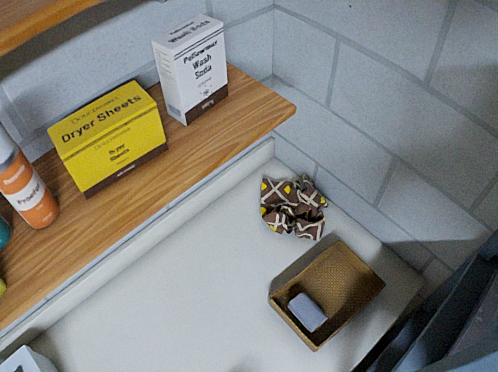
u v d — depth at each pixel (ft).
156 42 1.633
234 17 2.332
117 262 2.973
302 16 2.398
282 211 3.377
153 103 1.622
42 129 1.825
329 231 3.314
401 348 2.908
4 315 1.362
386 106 2.326
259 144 3.573
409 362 1.839
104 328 2.802
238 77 2.223
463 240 2.423
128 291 3.000
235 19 2.351
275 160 3.795
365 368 3.877
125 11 1.751
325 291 2.971
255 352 2.708
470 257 2.374
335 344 2.724
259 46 2.704
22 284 1.453
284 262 3.150
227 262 3.159
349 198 3.275
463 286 2.083
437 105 1.999
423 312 3.086
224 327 2.828
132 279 3.065
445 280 2.825
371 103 2.415
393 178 2.679
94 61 1.814
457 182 2.197
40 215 1.547
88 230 1.620
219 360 2.672
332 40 2.329
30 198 1.450
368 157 2.763
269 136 3.642
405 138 2.356
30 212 1.500
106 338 2.752
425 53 1.850
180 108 1.897
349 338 2.747
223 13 2.243
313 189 3.267
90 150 1.545
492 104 1.692
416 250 2.930
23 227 1.627
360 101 2.484
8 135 1.262
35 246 1.568
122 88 1.693
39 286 1.452
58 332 2.758
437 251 2.721
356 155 2.859
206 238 3.295
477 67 1.643
